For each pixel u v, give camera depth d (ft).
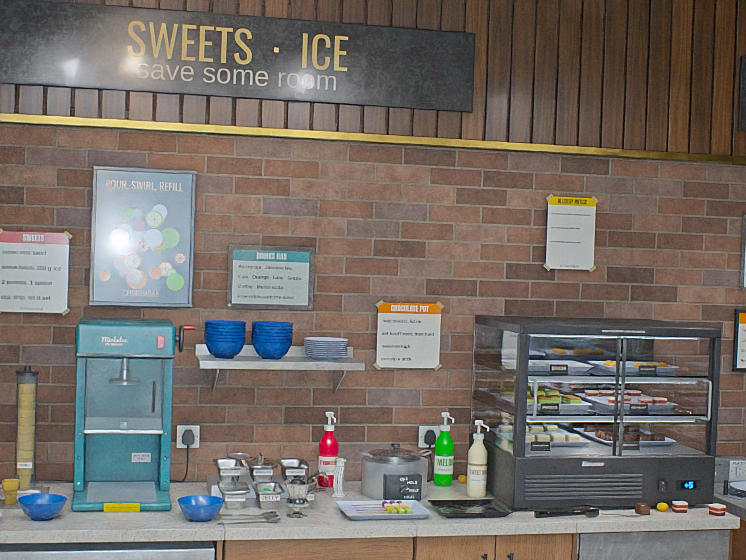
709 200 16.095
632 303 15.889
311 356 14.295
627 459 13.780
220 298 14.650
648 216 15.899
